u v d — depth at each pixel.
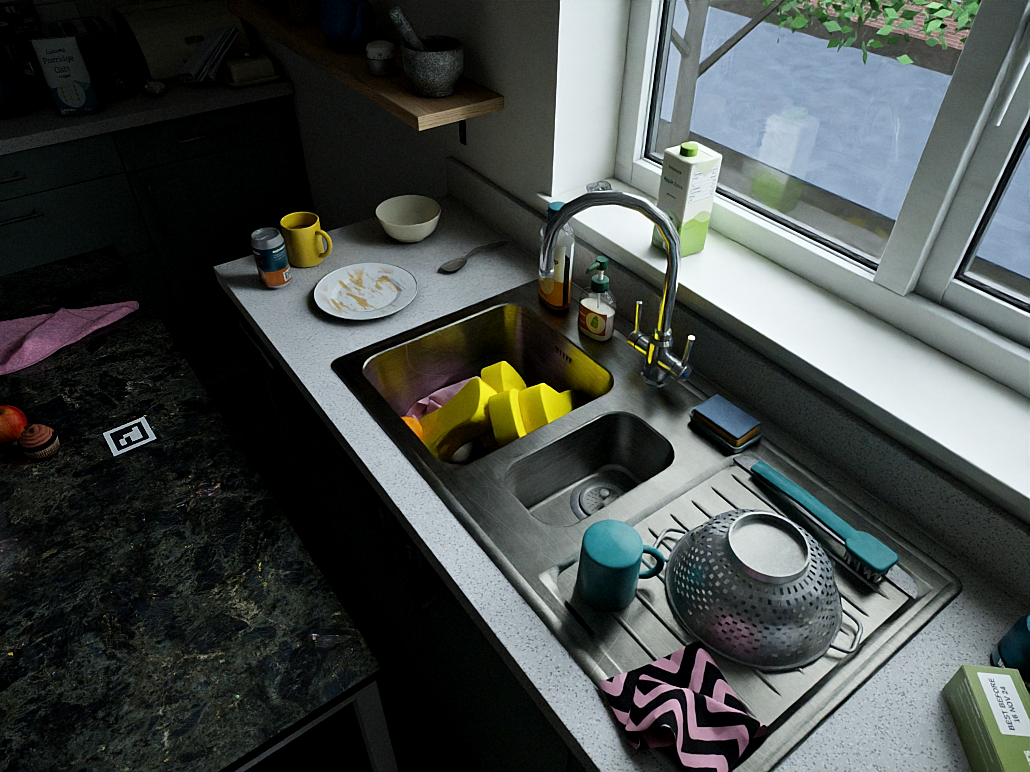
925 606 0.956
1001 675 0.821
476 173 1.716
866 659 0.899
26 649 1.054
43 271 1.822
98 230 2.407
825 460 1.154
